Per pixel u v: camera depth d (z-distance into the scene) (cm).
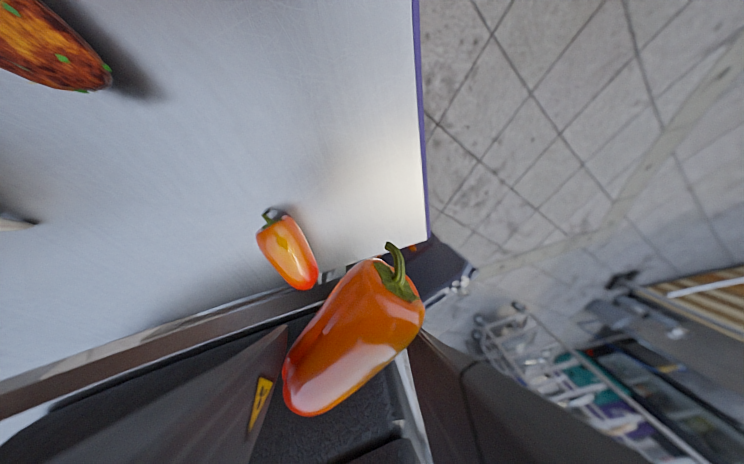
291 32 12.4
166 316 20.9
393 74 14.6
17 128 12.6
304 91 13.9
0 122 12.4
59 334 19.4
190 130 13.7
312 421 15.8
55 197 14.3
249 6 11.6
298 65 13.2
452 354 6.0
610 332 335.0
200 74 12.5
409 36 13.8
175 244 17.3
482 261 167.4
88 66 10.4
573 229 172.7
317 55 13.1
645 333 265.1
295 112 14.4
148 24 11.4
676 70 117.0
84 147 13.3
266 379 6.6
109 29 11.3
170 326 37.1
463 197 127.5
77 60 10.2
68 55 10.1
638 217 182.9
